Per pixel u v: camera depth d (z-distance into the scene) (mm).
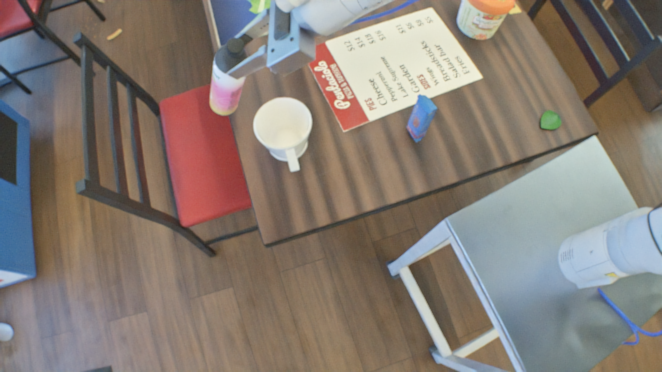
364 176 716
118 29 1796
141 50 1741
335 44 808
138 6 1841
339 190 709
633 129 1559
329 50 803
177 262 1421
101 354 1310
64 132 1615
